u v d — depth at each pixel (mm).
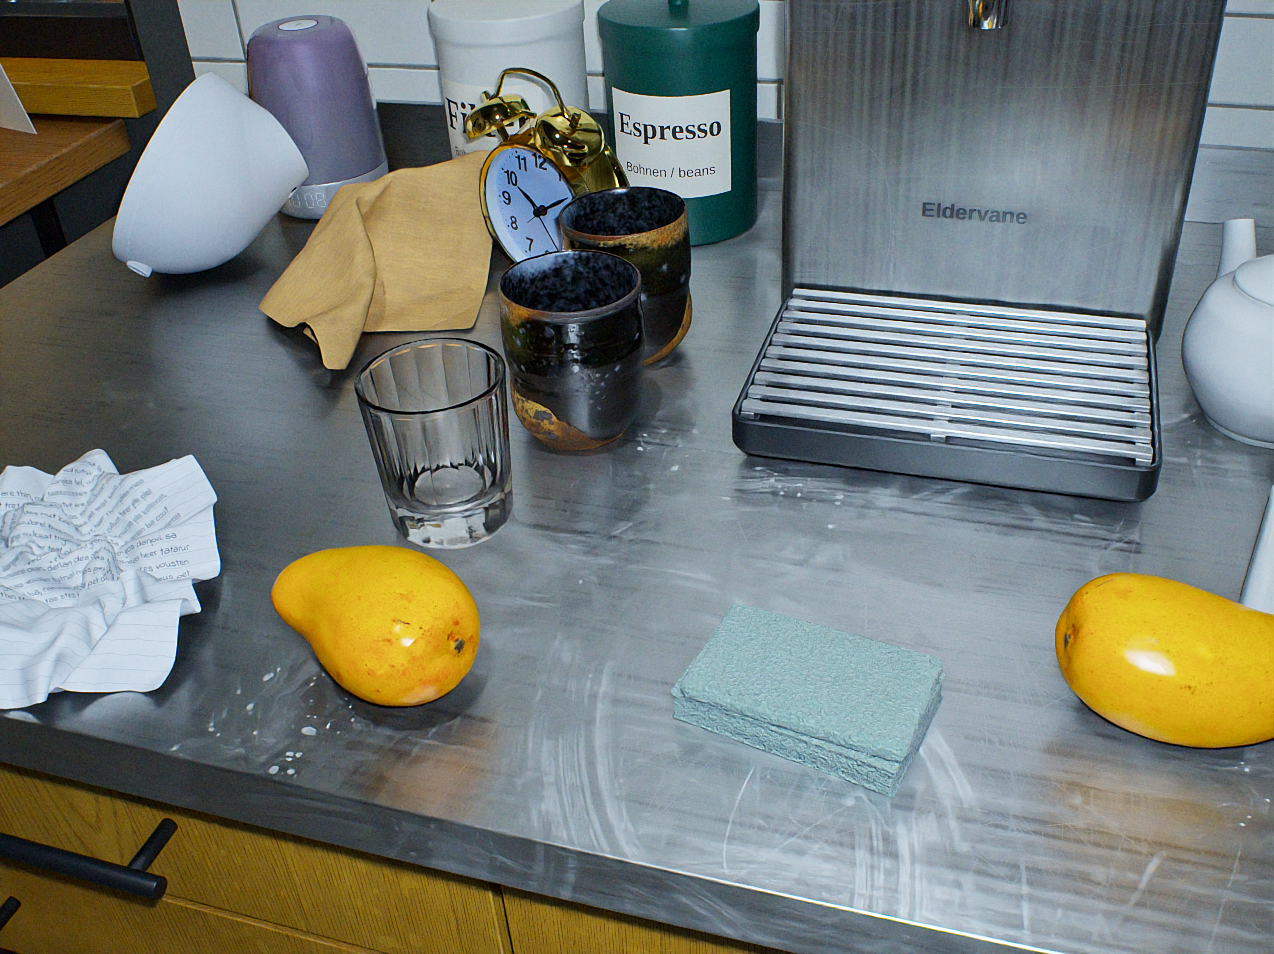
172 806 648
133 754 552
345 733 551
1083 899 461
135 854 690
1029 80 688
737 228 964
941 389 693
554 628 602
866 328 756
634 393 716
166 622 587
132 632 584
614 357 684
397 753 540
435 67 1079
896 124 724
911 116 719
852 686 524
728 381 787
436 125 1102
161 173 862
